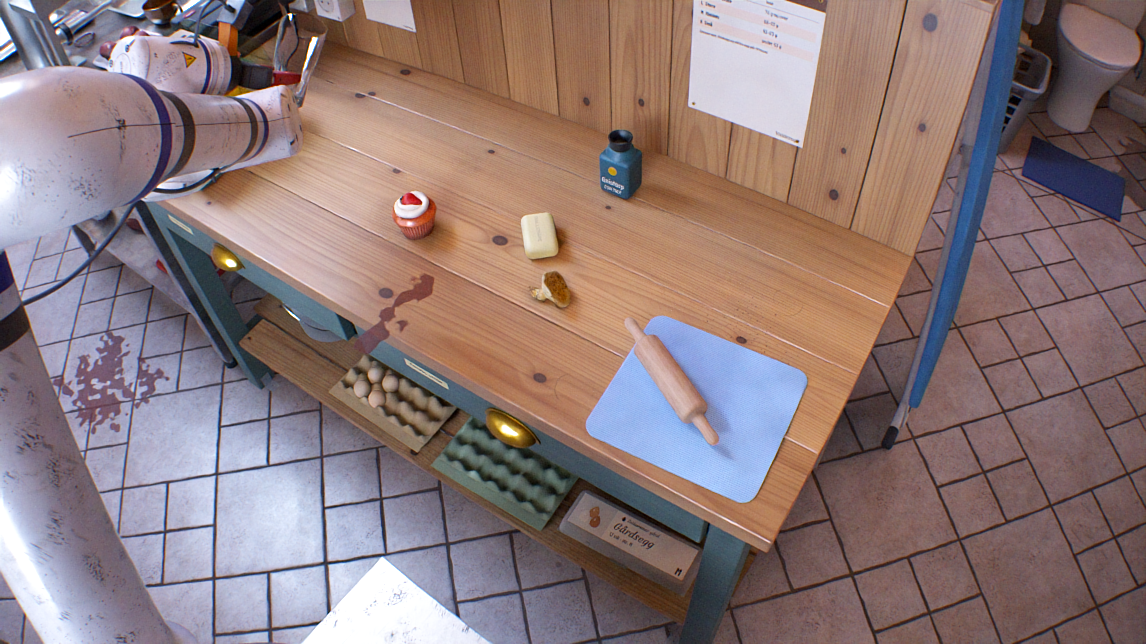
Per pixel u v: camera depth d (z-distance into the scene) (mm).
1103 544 1729
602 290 1230
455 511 1934
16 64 1884
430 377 1254
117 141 470
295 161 1479
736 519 979
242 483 2000
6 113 411
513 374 1139
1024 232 2446
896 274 1222
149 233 1785
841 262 1244
